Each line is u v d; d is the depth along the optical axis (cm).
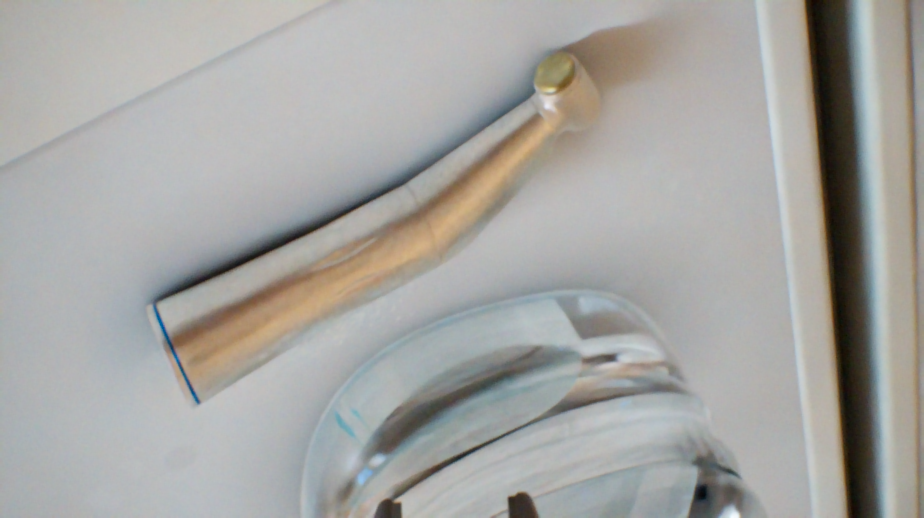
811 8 39.9
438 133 33.8
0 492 35.9
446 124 33.7
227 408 36.8
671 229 38.5
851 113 39.5
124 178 31.6
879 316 44.0
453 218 33.5
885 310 43.8
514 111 33.6
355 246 33.3
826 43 39.1
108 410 35.5
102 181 31.4
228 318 32.9
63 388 34.6
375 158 33.6
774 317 42.2
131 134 30.9
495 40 32.8
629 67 34.6
